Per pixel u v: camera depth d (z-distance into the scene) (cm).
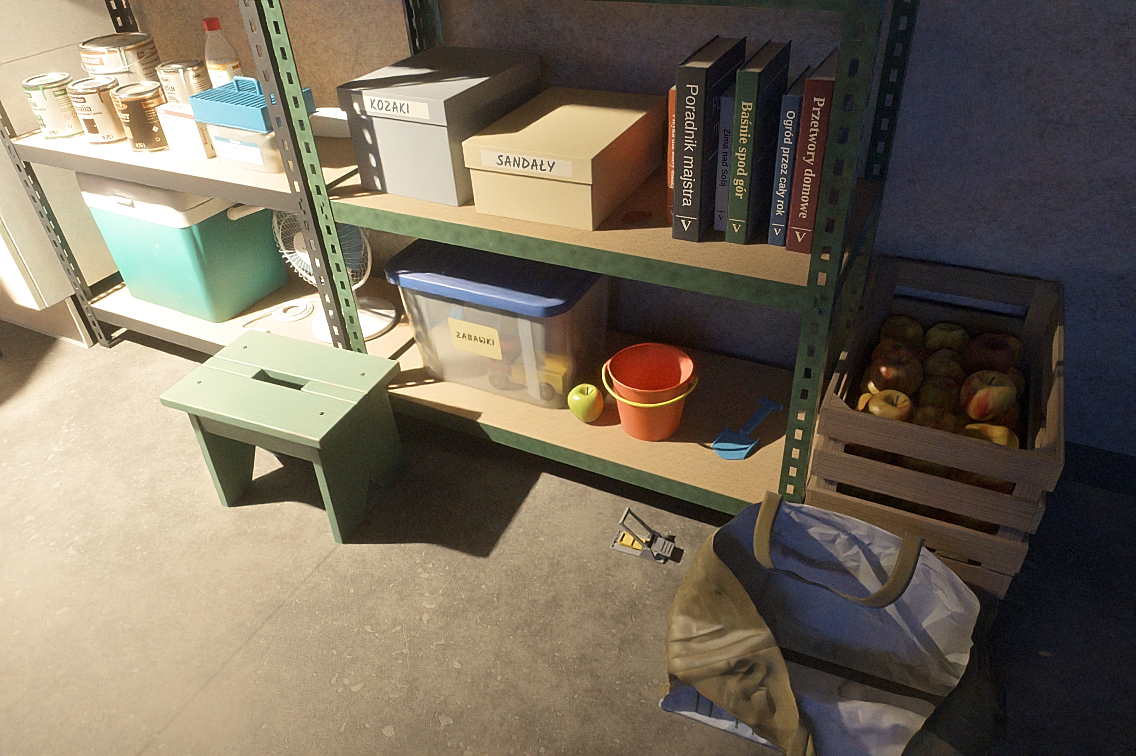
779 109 115.8
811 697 105.1
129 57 175.5
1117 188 119.2
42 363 202.5
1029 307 129.8
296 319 187.0
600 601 132.4
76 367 200.0
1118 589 128.6
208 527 151.6
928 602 107.5
